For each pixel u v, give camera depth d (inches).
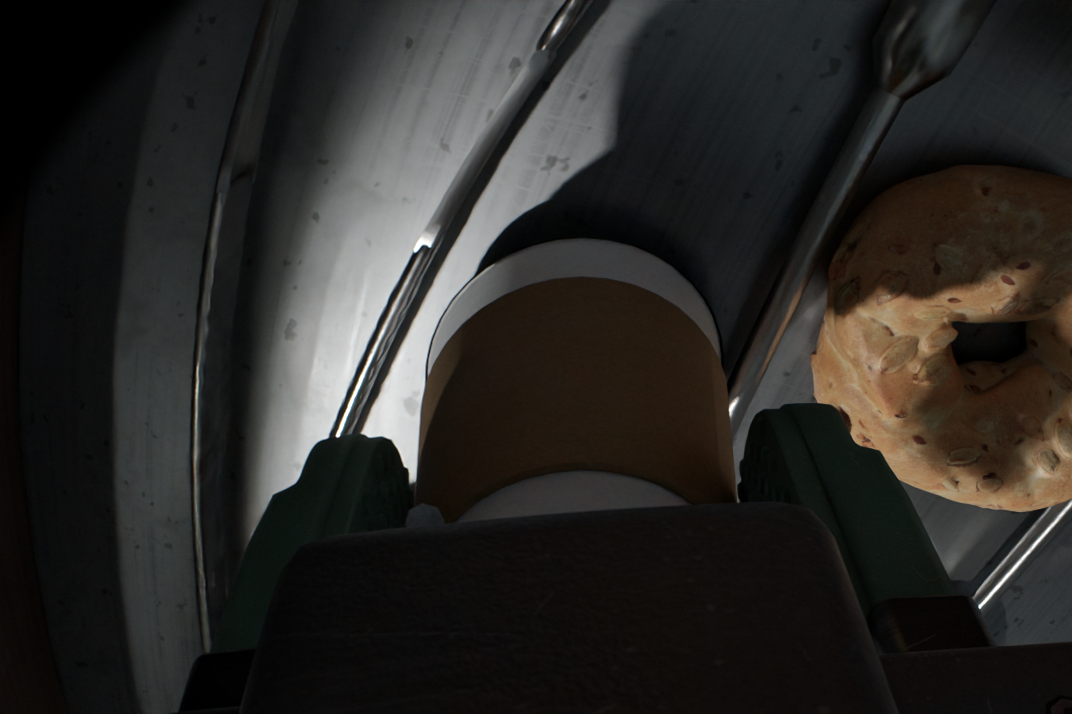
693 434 4.81
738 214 6.40
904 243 5.90
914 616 3.17
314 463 3.55
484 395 4.59
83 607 7.74
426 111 5.06
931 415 7.26
